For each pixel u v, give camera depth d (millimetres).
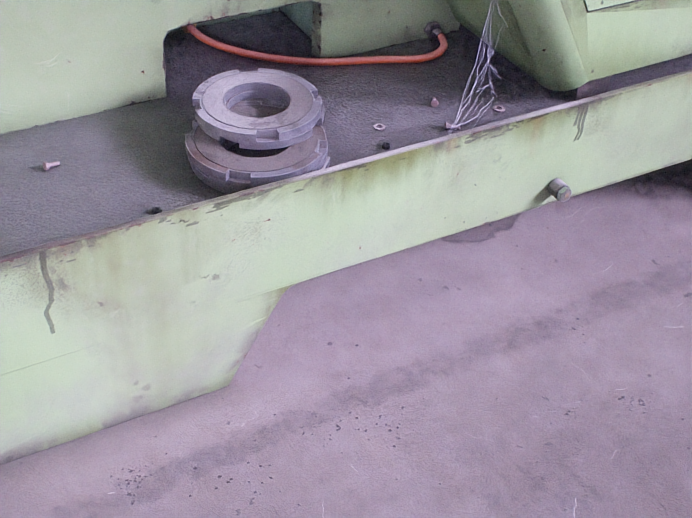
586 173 1561
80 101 1437
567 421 1426
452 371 1487
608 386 1480
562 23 1414
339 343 1519
